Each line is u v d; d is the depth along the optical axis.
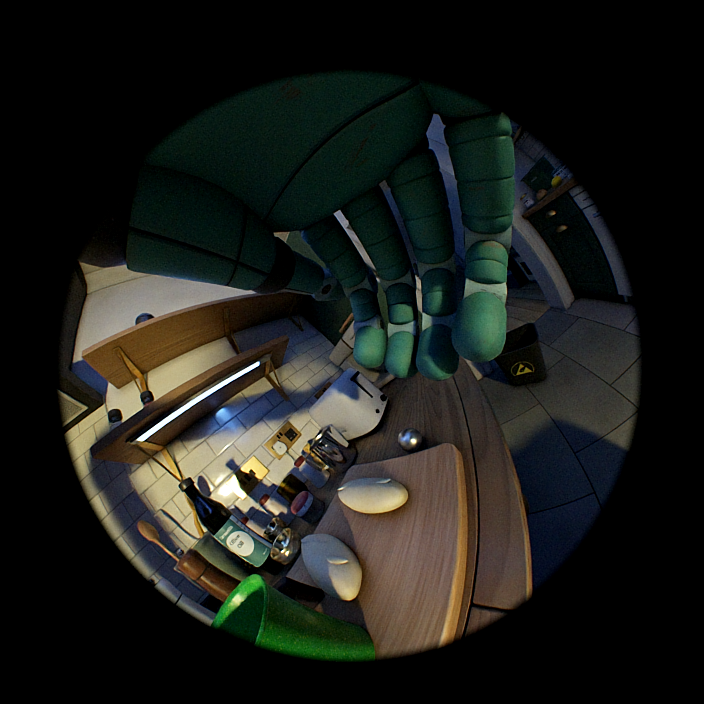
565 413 0.228
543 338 0.541
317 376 0.771
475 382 0.186
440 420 0.202
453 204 1.157
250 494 0.292
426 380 0.350
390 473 0.172
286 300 0.791
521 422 0.475
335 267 0.064
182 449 0.233
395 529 0.088
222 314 0.470
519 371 0.571
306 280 0.062
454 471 0.100
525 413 0.478
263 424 0.468
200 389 0.267
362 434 0.377
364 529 0.110
